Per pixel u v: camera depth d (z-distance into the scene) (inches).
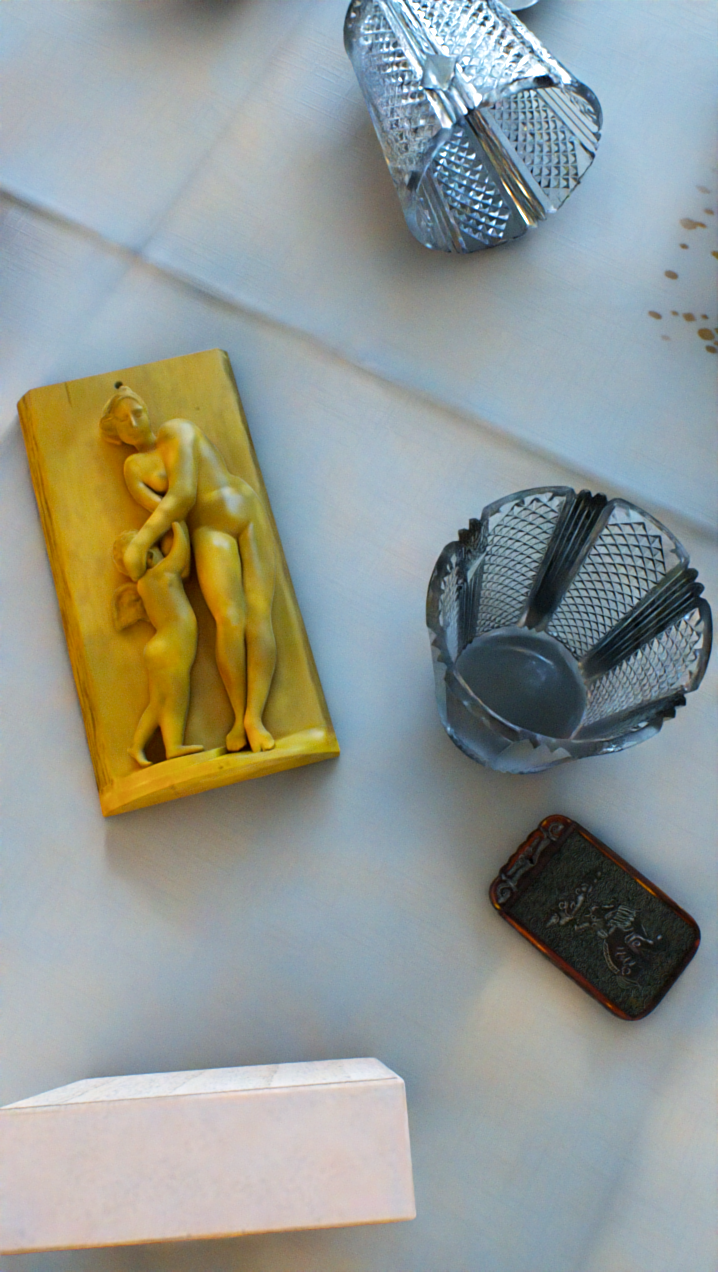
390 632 18.31
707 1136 16.21
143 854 17.17
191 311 19.94
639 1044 16.56
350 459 19.18
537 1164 16.05
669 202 20.84
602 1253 15.75
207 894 17.02
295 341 19.79
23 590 18.36
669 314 20.15
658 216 20.74
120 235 20.36
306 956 16.79
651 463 19.27
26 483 18.90
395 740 17.78
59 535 18.14
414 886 17.12
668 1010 16.71
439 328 19.97
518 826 17.43
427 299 20.13
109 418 18.31
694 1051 16.55
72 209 20.48
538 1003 16.68
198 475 18.05
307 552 18.67
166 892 17.01
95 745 17.32
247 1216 11.23
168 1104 11.52
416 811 17.46
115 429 18.31
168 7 21.88
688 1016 16.70
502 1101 16.27
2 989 16.57
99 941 16.79
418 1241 15.72
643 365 19.85
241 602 17.43
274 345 19.78
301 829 17.34
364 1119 11.52
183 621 17.18
